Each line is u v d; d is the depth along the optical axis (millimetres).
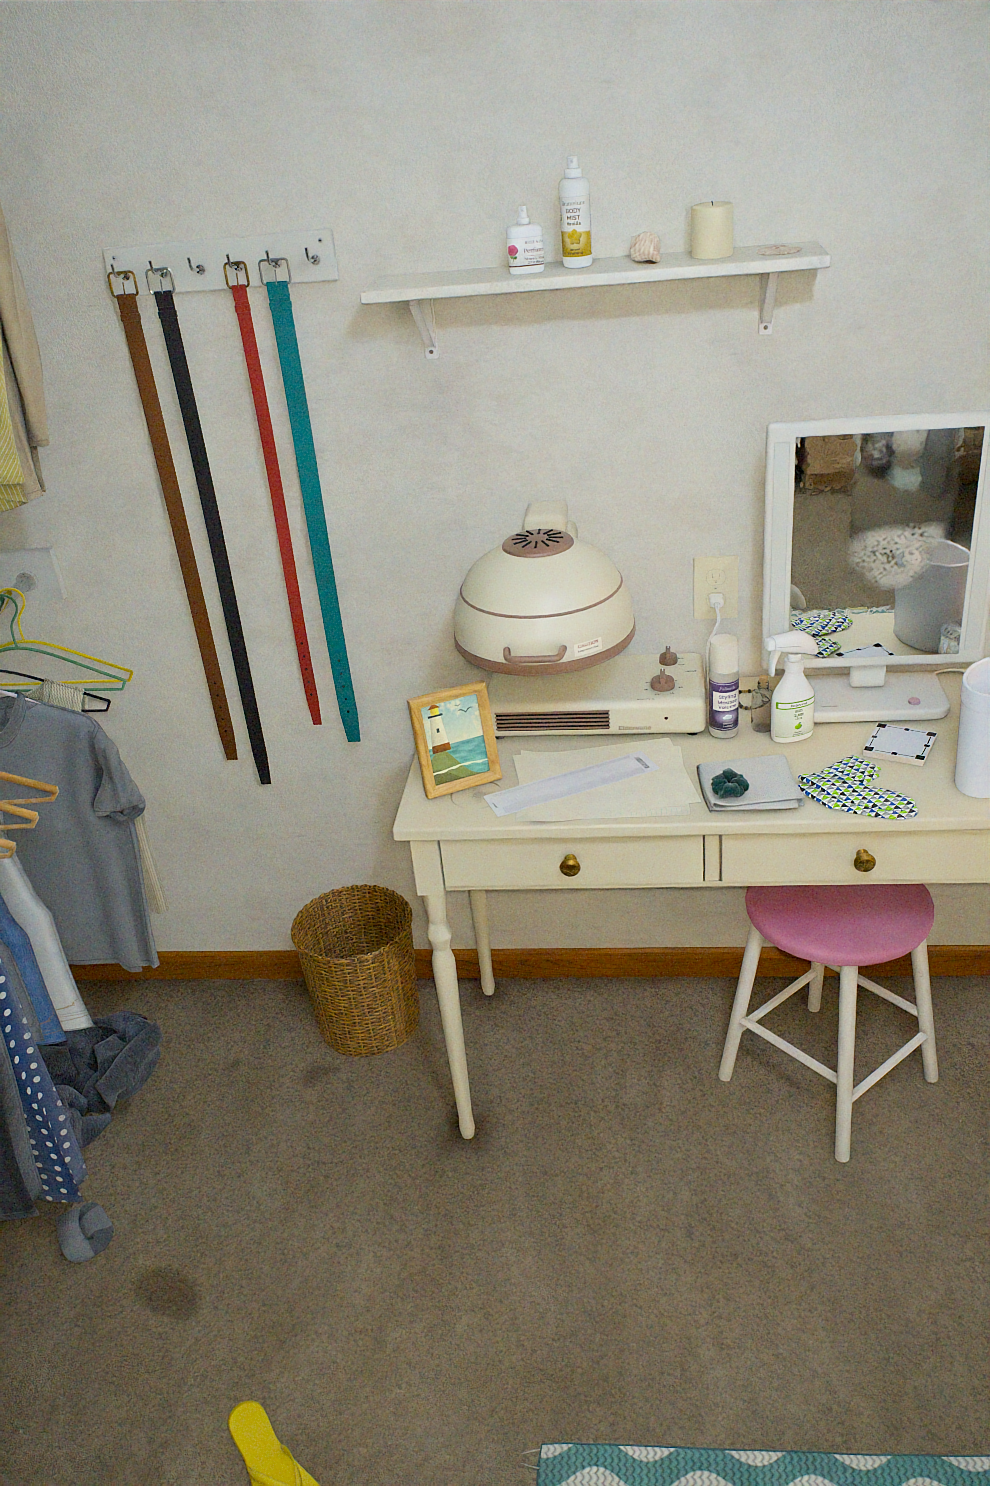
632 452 2130
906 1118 2300
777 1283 2025
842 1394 1852
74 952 2434
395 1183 2277
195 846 2665
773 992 2632
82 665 2299
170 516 2232
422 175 1938
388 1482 1799
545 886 2025
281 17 1846
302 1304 2072
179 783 2584
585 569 1916
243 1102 2492
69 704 2223
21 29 1888
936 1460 1754
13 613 2414
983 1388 1840
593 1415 1859
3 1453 1891
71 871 2331
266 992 2783
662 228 1943
